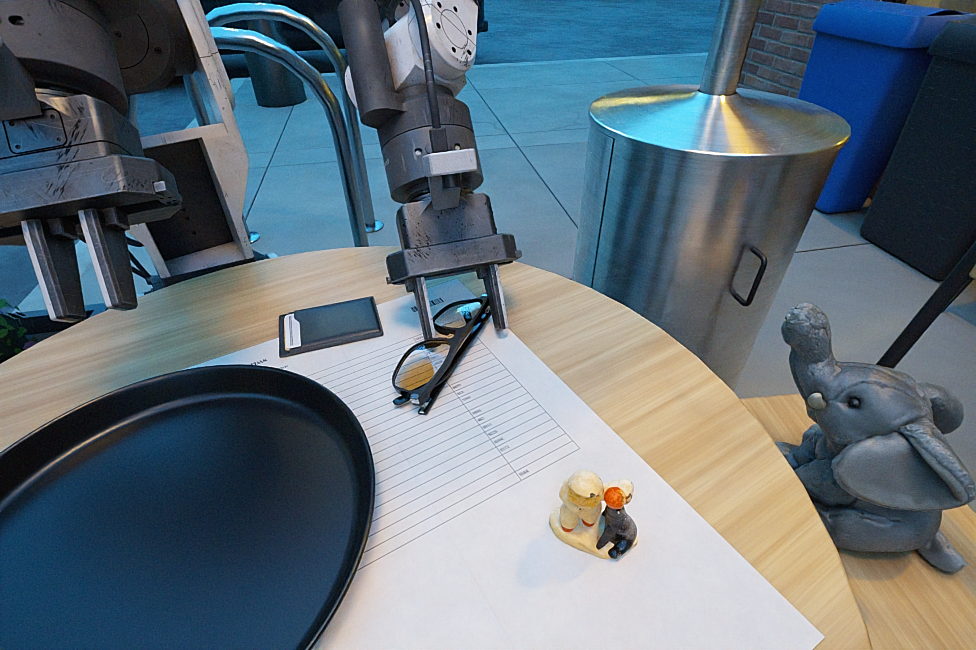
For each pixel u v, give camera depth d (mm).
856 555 579
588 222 1018
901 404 490
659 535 311
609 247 972
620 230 931
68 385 424
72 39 290
